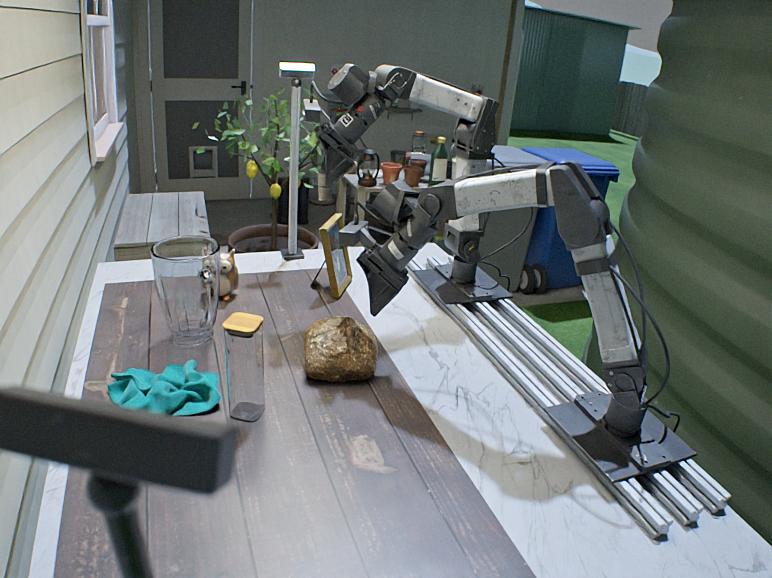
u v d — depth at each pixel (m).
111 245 2.632
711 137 1.529
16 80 1.131
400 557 0.699
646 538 0.750
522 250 3.422
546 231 3.461
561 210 0.810
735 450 1.469
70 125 1.741
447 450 0.899
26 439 0.229
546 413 0.993
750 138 1.363
